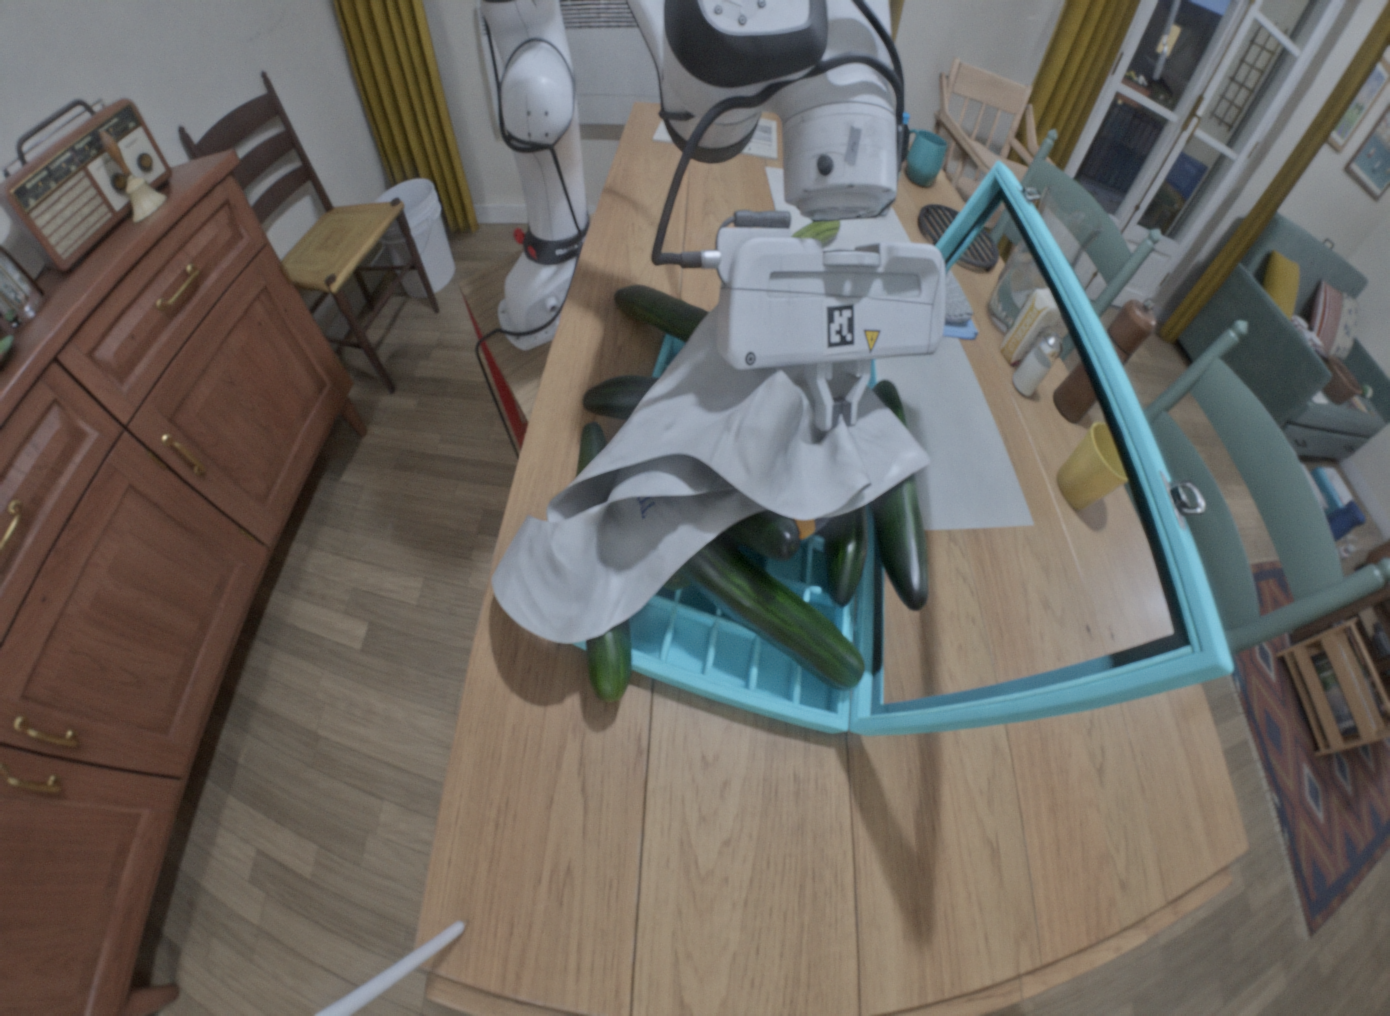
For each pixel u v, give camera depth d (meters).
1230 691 0.795
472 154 1.791
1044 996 0.511
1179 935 0.491
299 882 0.606
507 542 0.371
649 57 1.425
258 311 0.794
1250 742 0.691
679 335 0.433
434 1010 0.530
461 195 1.773
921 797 0.261
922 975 0.192
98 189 0.447
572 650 0.323
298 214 1.250
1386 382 1.012
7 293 0.305
